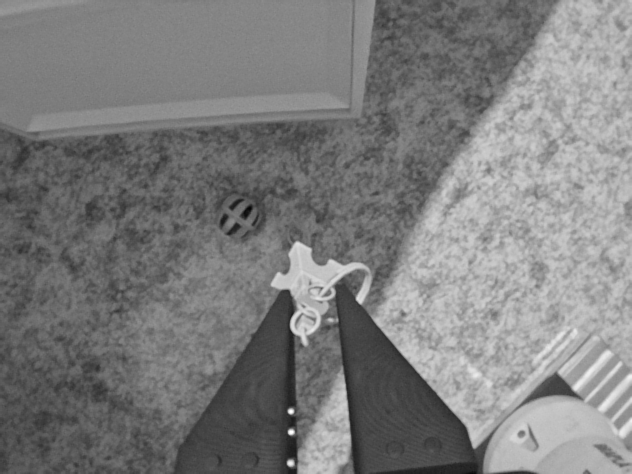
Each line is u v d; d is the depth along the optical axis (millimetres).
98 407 542
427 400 141
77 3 253
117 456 539
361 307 181
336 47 355
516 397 516
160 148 548
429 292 526
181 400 537
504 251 523
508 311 520
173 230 544
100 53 350
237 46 357
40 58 347
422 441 130
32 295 551
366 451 130
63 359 547
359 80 410
